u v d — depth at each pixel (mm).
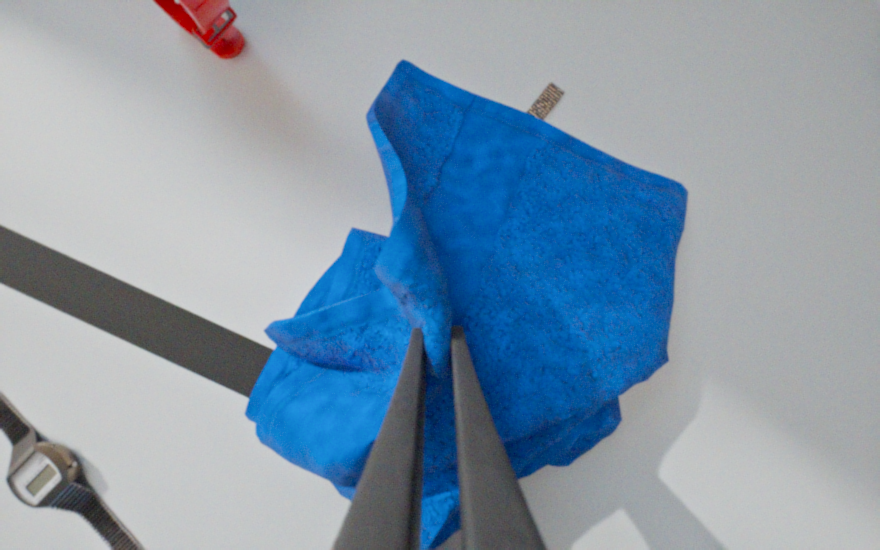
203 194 179
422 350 100
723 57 189
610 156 179
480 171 175
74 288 174
